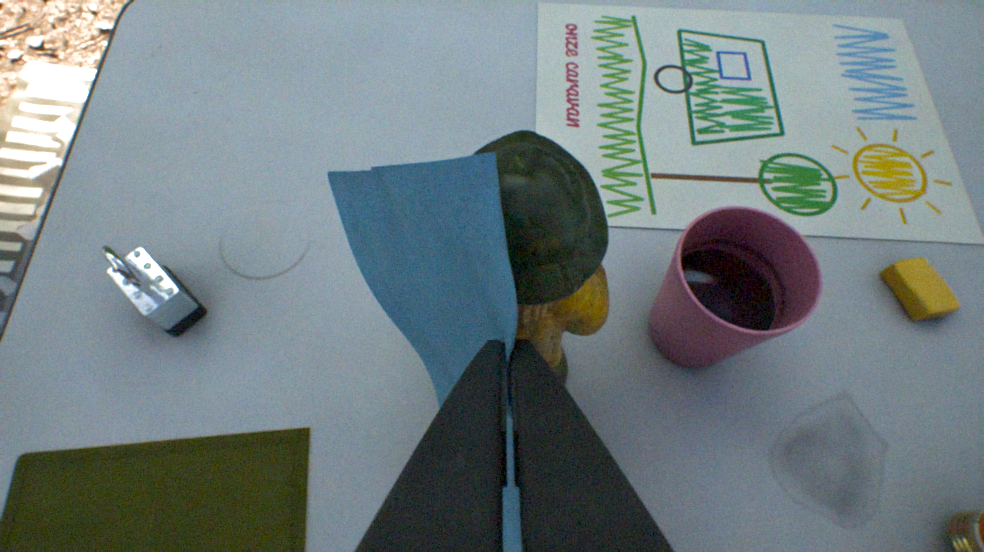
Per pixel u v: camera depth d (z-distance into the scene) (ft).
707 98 1.362
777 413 1.042
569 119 1.331
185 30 1.445
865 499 0.980
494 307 0.517
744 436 1.024
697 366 1.059
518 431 0.395
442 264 0.579
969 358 1.092
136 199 1.225
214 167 1.264
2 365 1.064
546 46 1.432
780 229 0.904
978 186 1.266
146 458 0.992
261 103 1.345
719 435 1.024
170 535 0.940
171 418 1.025
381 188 0.626
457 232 0.520
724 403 1.049
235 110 1.334
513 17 1.479
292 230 1.197
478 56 1.418
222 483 0.976
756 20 1.480
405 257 0.649
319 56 1.412
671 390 1.058
